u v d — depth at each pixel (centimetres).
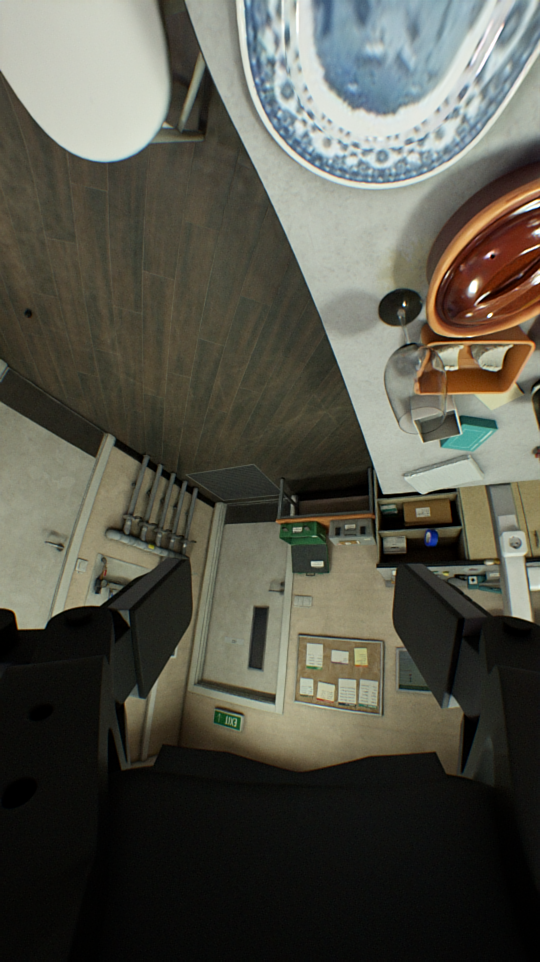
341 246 38.5
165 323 149.7
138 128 42.9
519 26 18.4
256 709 263.4
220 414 217.9
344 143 26.1
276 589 313.0
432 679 6.4
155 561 289.1
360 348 54.5
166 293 133.8
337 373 171.6
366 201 32.7
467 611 5.9
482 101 21.1
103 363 178.3
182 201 96.9
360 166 27.8
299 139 26.0
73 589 212.2
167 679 281.4
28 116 71.1
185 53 60.3
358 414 72.0
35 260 116.2
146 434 251.1
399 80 21.2
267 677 279.5
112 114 41.0
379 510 247.5
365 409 70.0
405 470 93.9
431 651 6.6
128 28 33.4
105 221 102.9
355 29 19.2
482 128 22.5
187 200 96.5
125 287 131.1
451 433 65.6
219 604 334.5
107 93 38.6
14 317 145.5
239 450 261.8
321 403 196.8
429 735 199.8
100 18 33.1
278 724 249.9
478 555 188.8
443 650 6.1
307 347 157.0
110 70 36.5
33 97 39.1
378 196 31.9
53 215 98.7
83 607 5.5
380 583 264.1
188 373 182.5
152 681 6.6
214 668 305.8
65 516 213.8
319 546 289.7
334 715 234.9
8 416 181.2
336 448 244.2
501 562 87.6
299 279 123.4
